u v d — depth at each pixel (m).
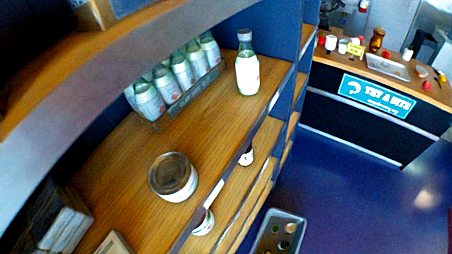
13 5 0.146
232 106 0.445
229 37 0.604
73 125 0.085
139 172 0.357
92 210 0.306
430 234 0.925
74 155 0.363
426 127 0.945
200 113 0.444
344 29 2.874
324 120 1.580
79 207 0.269
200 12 0.142
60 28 0.242
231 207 0.577
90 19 0.139
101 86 0.094
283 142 0.915
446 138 1.437
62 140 0.081
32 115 0.061
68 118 0.081
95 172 0.368
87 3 0.117
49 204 0.229
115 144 0.417
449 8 1.368
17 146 0.056
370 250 1.027
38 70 0.126
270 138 0.732
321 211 1.323
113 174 0.360
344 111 1.374
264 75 0.511
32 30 0.195
